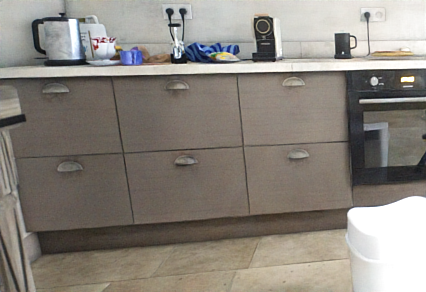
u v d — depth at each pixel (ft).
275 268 5.991
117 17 7.484
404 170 6.901
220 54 6.278
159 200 6.395
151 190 6.346
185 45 7.702
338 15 8.135
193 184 6.436
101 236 6.557
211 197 6.523
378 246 3.892
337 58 7.469
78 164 6.089
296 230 7.090
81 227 6.276
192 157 6.348
